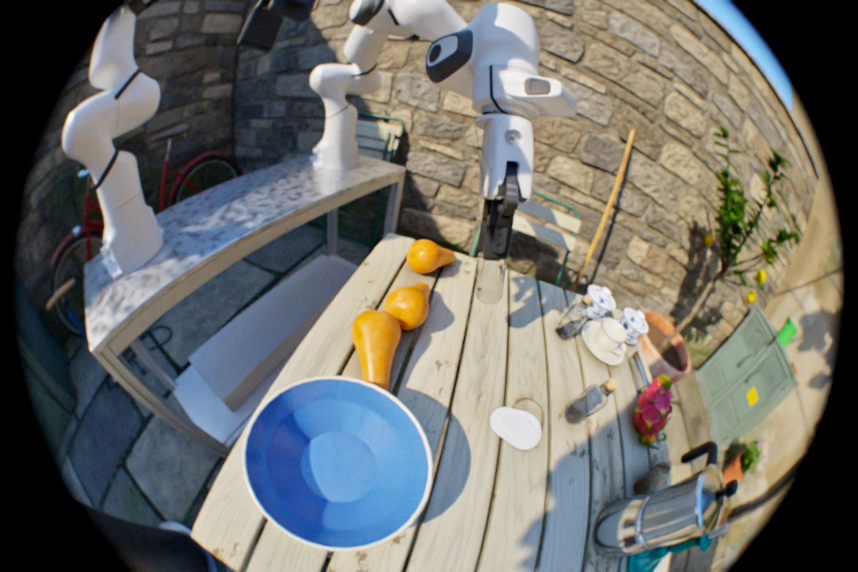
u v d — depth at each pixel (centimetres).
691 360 144.7
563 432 30.4
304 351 33.4
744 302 95.4
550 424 31.9
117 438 35.6
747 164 53.3
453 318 44.6
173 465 46.8
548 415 33.6
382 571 14.0
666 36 42.3
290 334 86.1
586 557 14.7
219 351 71.1
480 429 29.8
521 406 33.3
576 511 20.6
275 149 159.6
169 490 37.6
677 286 121.8
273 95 132.1
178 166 120.7
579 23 63.5
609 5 47.6
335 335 36.8
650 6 33.3
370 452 24.6
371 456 24.3
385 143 130.3
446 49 24.8
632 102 78.7
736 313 102.6
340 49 104.7
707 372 123.5
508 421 30.9
